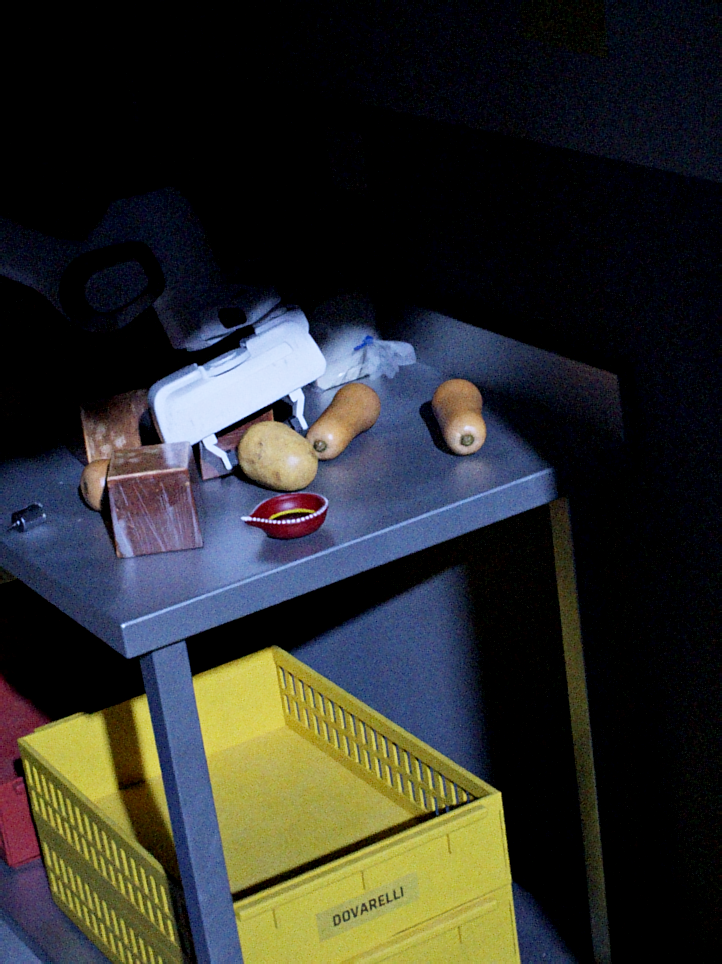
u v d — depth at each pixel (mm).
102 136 3466
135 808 2969
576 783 2813
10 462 2642
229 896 2359
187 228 2362
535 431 2517
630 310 2404
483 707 2967
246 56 2988
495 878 2672
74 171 3550
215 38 3051
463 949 2675
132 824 2930
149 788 3017
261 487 2462
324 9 2771
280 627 3460
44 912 3019
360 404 2546
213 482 2495
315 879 2513
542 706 2830
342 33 2751
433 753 2752
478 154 2570
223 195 3176
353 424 2522
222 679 3068
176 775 2284
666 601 2514
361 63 2734
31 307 2764
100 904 2828
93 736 2982
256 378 2428
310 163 2925
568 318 2513
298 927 2533
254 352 2423
